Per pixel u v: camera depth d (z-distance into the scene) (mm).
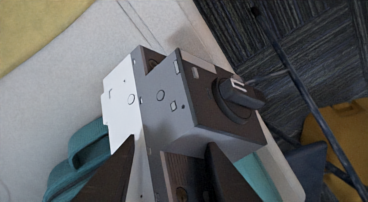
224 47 1149
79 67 231
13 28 202
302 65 1287
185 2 227
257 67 1237
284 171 366
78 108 249
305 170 863
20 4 196
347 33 1253
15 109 237
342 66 1345
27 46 211
